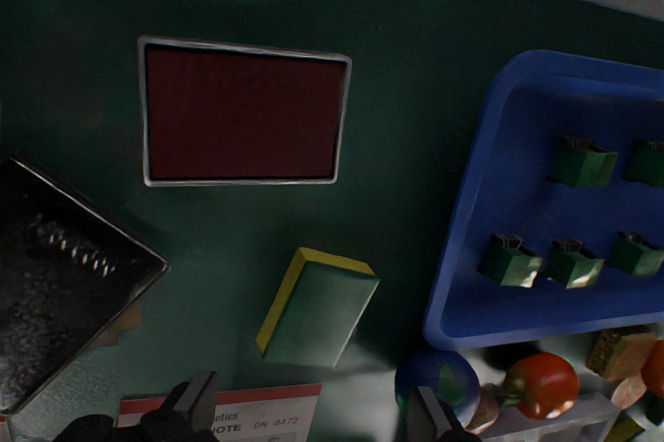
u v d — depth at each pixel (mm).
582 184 339
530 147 352
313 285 308
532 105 336
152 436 134
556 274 394
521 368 441
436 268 375
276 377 363
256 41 252
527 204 378
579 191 393
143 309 297
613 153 336
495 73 315
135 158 256
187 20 236
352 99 286
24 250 243
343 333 336
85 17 220
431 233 357
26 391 284
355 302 327
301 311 314
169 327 310
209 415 180
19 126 229
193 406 156
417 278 372
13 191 230
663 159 363
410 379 367
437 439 147
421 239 356
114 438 140
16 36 214
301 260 308
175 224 280
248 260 309
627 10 333
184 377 332
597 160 333
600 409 531
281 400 374
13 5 208
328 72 261
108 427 137
